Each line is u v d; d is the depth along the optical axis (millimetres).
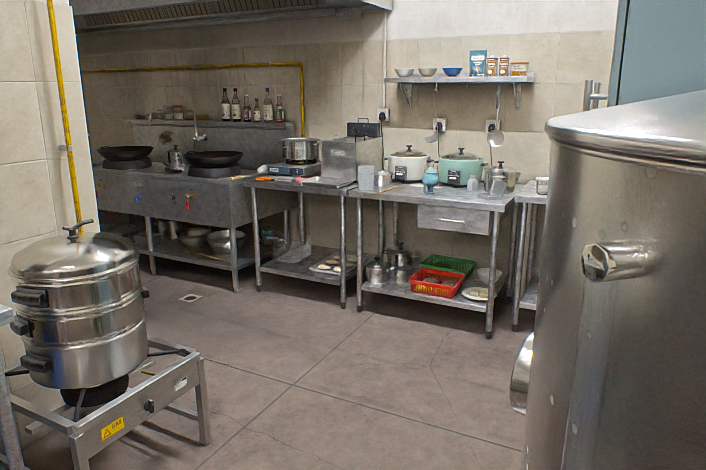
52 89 2062
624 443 183
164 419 2324
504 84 3347
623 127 178
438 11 3433
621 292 179
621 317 180
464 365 2780
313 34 3885
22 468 1520
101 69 4901
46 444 2151
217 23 4230
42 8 1986
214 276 4125
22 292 1658
